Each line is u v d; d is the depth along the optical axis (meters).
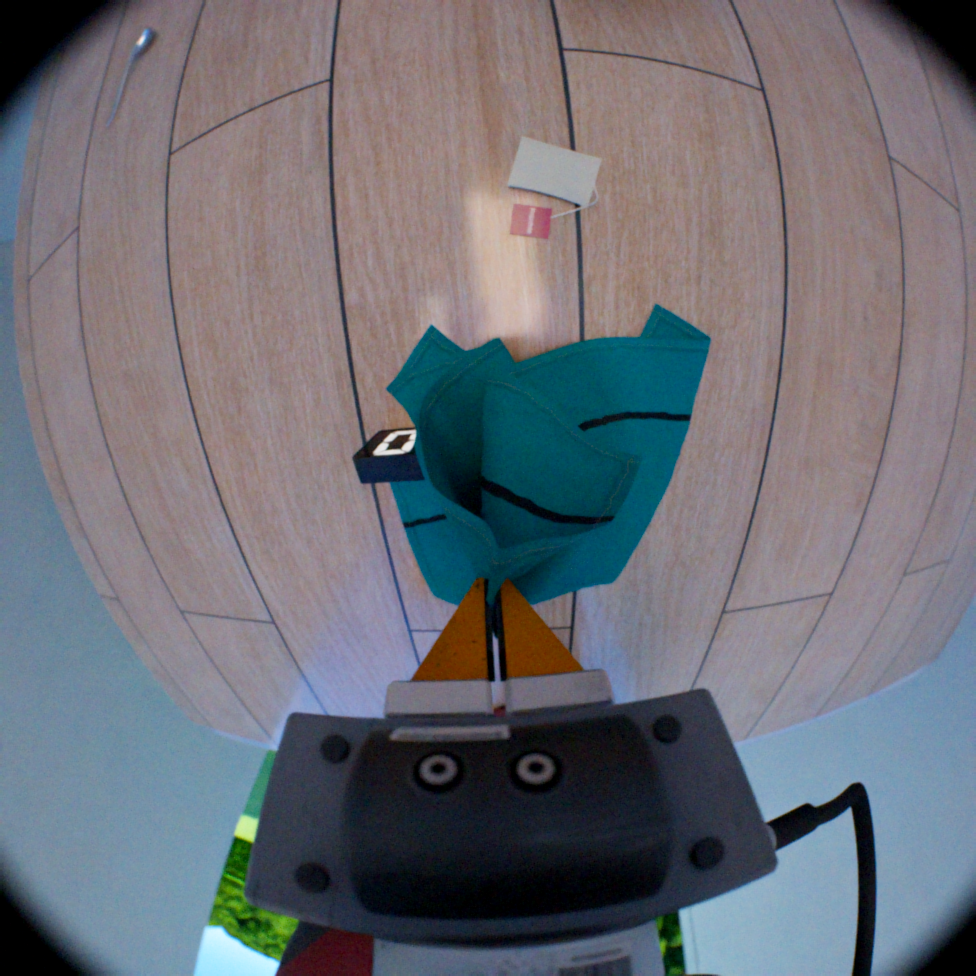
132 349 0.250
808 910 0.644
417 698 0.087
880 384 0.246
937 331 0.207
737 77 0.139
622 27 0.130
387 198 0.210
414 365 0.264
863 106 0.109
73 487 0.322
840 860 0.665
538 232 0.220
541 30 0.139
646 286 0.234
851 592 0.360
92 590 0.874
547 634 0.108
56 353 0.239
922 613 0.394
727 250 0.216
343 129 0.182
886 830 0.521
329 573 0.355
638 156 0.190
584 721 0.061
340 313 0.248
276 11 0.101
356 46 0.142
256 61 0.133
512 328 0.252
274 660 0.428
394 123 0.183
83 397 0.268
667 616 0.370
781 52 0.107
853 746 0.901
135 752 0.861
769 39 0.102
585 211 0.213
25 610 0.548
